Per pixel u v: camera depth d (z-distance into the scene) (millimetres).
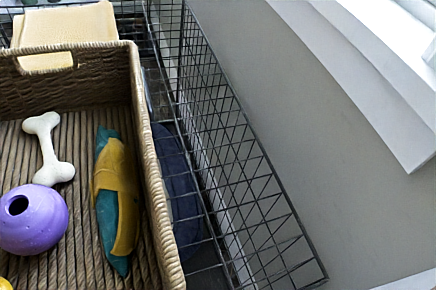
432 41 233
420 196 282
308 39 399
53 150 410
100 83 462
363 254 379
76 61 413
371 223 358
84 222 364
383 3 330
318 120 434
